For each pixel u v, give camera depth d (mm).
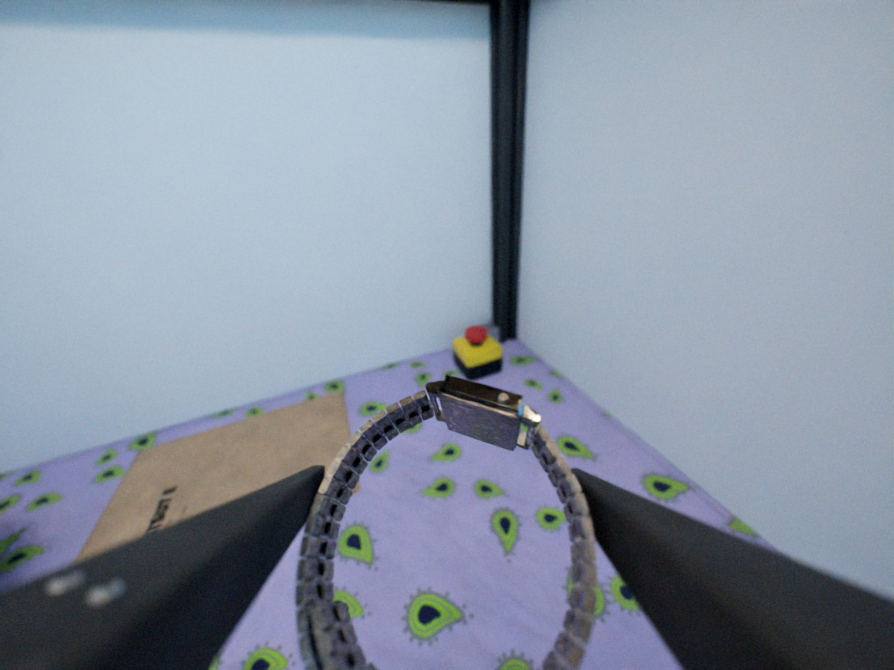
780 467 278
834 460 244
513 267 580
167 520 365
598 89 351
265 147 401
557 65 394
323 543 93
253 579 62
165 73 342
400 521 347
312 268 486
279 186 425
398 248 523
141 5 317
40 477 437
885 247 197
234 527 60
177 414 503
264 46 362
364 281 525
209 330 468
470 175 516
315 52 381
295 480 85
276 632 272
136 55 329
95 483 421
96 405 455
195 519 63
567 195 432
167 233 401
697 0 252
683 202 298
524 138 484
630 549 66
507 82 440
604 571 293
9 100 311
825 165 211
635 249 357
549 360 571
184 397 496
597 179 381
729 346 292
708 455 337
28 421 432
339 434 461
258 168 408
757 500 303
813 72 206
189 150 376
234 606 56
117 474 432
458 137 484
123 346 436
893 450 214
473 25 429
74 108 329
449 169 499
